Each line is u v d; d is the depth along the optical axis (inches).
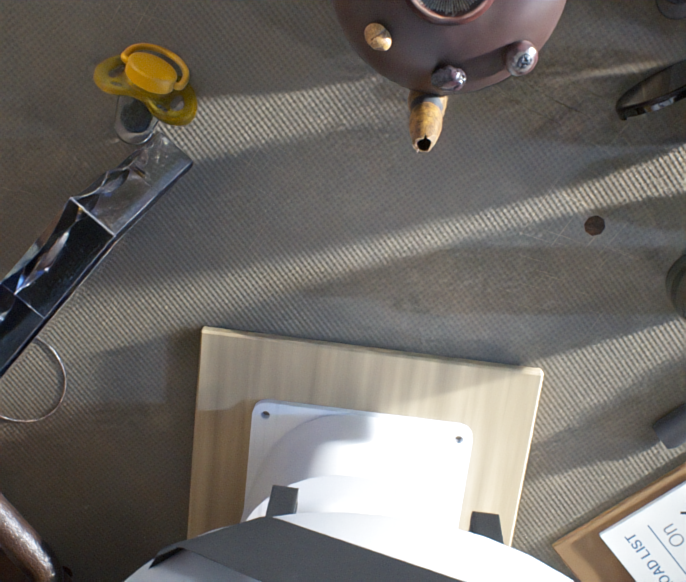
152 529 24.44
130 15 20.39
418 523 4.65
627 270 21.51
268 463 21.95
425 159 20.99
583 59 20.11
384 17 16.42
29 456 23.98
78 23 20.51
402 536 4.45
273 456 22.07
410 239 21.59
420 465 21.35
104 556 24.79
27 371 23.23
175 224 21.81
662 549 23.41
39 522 24.58
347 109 20.74
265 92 20.73
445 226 21.44
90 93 20.97
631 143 20.60
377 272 21.88
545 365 22.36
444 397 22.36
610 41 19.96
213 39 20.44
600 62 20.11
